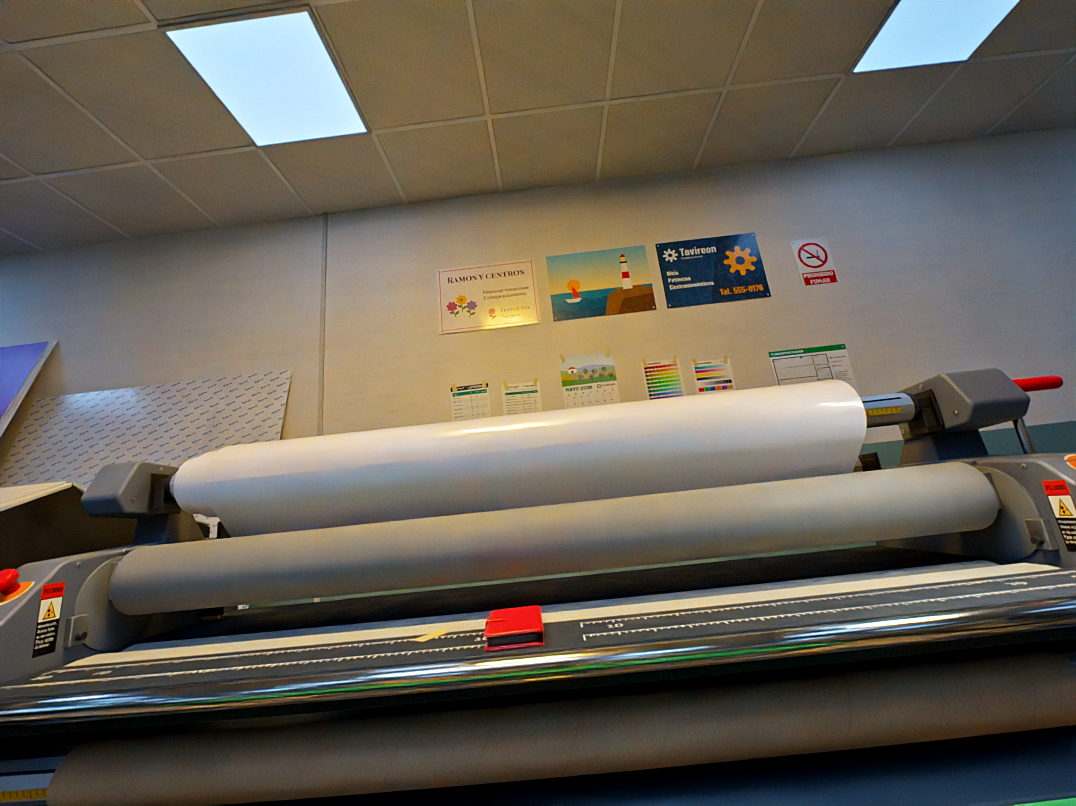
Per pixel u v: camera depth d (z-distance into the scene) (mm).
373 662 602
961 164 2647
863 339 2406
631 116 2308
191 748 609
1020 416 873
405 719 620
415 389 2464
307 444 951
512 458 904
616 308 2519
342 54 1857
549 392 2421
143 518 1019
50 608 759
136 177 2356
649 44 1948
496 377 2458
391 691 549
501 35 1850
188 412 2444
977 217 2554
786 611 639
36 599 740
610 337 2483
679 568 1131
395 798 652
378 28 1773
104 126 2049
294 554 826
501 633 601
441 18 1762
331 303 2625
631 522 809
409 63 1924
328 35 1780
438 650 628
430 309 2582
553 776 577
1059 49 2149
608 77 2080
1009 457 840
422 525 849
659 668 543
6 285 2777
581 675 544
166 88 1914
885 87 2281
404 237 2712
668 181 2717
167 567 832
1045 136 2667
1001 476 811
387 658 614
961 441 969
